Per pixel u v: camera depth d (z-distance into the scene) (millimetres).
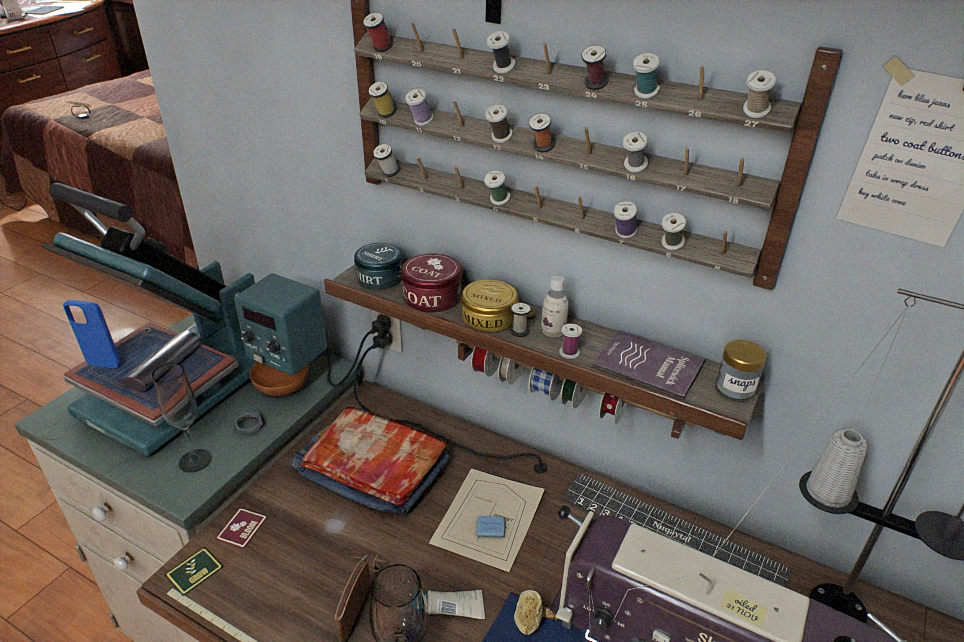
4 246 3597
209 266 1542
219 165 1520
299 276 1573
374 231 1388
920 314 956
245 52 1322
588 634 1110
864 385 1046
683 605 885
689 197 1035
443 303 1245
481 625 1121
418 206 1301
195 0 1319
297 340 1386
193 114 1480
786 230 973
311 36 1228
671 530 1273
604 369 1124
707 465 1268
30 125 3453
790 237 991
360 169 1326
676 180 982
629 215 1025
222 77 1384
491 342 1179
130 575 1551
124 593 1629
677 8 916
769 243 994
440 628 1116
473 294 1212
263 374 1517
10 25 4000
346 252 1459
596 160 1031
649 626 932
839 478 1000
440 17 1089
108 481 1314
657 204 1066
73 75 4414
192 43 1379
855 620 874
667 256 1100
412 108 1120
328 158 1352
